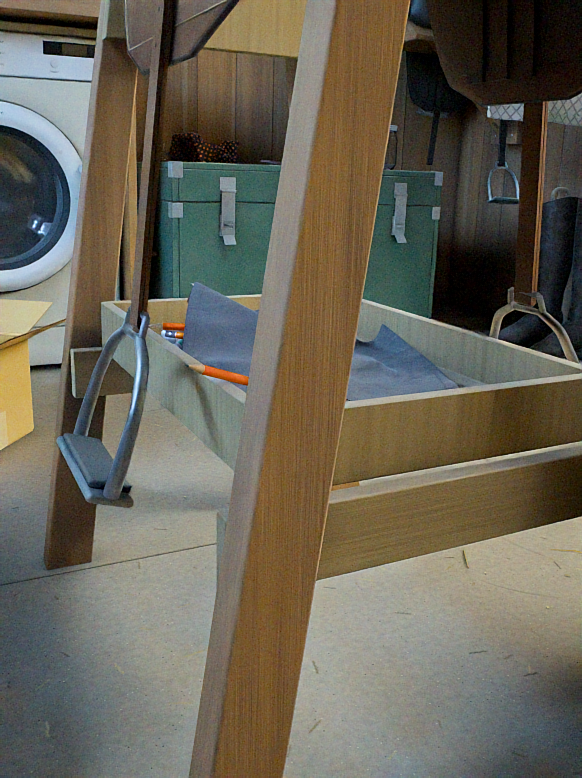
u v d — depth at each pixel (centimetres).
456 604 94.3
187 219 191.3
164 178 192.0
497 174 288.8
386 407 53.9
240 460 46.0
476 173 299.5
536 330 235.0
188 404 63.6
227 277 200.4
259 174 196.9
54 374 193.3
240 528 45.6
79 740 69.3
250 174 195.8
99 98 86.5
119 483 56.0
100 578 97.6
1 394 138.6
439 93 279.6
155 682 77.9
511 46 70.2
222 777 48.5
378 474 55.2
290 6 91.8
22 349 144.5
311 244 41.4
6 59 173.0
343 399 45.0
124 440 55.4
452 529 57.4
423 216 223.6
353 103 40.3
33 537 107.7
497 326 84.1
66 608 90.5
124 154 89.5
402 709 75.1
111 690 76.4
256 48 91.3
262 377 43.8
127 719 72.4
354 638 86.7
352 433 53.2
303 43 41.2
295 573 46.8
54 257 185.6
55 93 180.1
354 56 39.6
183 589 95.8
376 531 53.9
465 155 304.3
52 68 178.0
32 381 186.3
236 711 47.6
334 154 40.6
